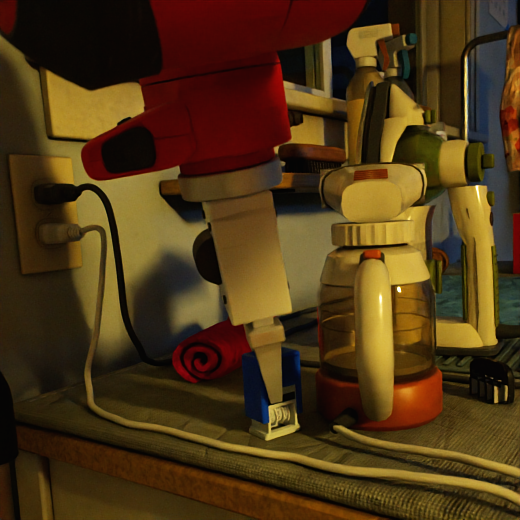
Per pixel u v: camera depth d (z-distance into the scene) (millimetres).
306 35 291
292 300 1008
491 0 1874
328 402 460
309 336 778
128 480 465
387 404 410
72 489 534
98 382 616
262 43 279
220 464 414
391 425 438
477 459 353
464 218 611
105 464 477
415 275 442
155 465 445
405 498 343
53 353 634
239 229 378
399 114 620
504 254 2116
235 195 370
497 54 1956
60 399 566
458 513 325
